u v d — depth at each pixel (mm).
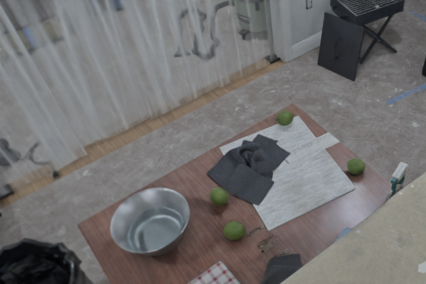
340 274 967
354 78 3289
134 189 2686
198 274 1507
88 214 2575
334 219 1641
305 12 3311
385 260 998
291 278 971
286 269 1491
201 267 1523
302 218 1646
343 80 3315
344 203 1686
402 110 3099
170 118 3081
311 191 1720
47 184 2722
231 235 1552
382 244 1015
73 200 2640
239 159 1772
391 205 1082
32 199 2649
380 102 3154
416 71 3371
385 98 3181
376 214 1070
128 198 1574
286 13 3176
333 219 1641
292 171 1785
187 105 3164
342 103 3153
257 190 1714
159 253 1512
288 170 1789
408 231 1037
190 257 1548
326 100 3176
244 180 1719
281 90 3252
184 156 2852
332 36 3238
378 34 3333
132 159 2841
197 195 1720
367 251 1002
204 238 1597
